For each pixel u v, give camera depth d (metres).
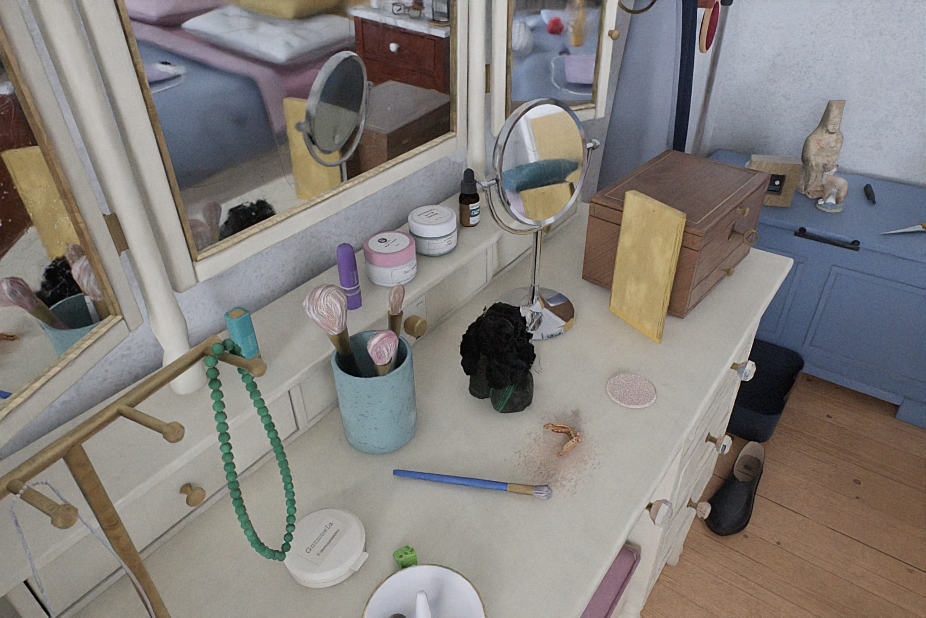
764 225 1.694
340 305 0.594
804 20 1.830
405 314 0.771
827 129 1.685
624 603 1.000
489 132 1.048
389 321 0.632
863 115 1.854
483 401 0.721
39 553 0.478
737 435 1.683
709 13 1.316
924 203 1.708
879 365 1.692
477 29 0.798
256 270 0.747
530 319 0.820
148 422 0.299
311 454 0.662
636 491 0.615
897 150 1.846
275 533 0.586
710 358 0.775
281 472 0.417
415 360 0.783
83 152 0.552
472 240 0.854
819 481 1.562
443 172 0.982
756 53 1.940
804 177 1.750
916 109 1.775
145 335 0.658
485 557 0.560
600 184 1.298
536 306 0.830
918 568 1.373
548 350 0.794
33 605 0.494
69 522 0.254
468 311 0.866
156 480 0.538
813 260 1.662
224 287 0.718
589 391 0.731
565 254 0.985
